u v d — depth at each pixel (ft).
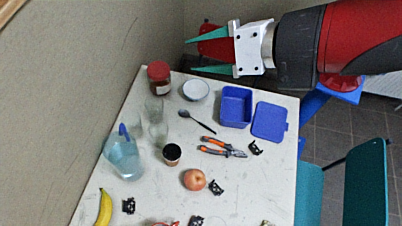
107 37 2.324
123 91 3.065
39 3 1.431
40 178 1.838
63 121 1.955
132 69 3.183
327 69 0.935
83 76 2.082
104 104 2.621
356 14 0.779
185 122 2.983
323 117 6.006
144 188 2.598
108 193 2.564
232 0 4.943
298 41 0.908
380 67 0.823
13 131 1.471
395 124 5.961
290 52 0.946
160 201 2.539
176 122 2.980
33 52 1.476
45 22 1.512
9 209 1.595
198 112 3.054
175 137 2.885
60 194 2.177
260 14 5.055
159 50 4.228
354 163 3.018
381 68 0.826
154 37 3.768
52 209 2.105
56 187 2.085
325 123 5.927
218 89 3.228
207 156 2.784
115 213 2.472
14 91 1.407
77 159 2.331
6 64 1.312
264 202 2.558
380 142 2.743
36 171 1.773
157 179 2.646
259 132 2.906
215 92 3.204
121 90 2.992
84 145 2.402
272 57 1.030
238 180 2.662
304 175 3.715
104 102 2.609
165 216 2.471
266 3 4.820
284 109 3.060
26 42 1.407
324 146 5.637
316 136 5.754
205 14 5.382
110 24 2.319
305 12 0.903
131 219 2.449
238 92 3.055
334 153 5.560
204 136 2.794
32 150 1.677
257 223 2.459
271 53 1.018
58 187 2.117
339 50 0.844
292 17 0.926
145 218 2.457
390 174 5.355
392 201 5.078
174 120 2.992
